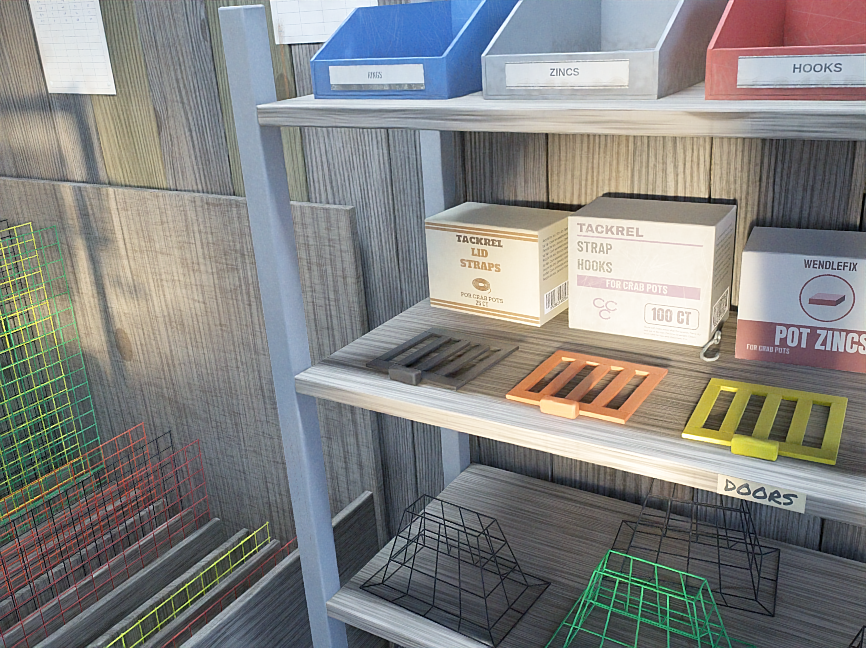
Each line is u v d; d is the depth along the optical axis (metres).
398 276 1.438
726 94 0.684
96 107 1.704
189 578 1.706
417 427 1.535
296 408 1.030
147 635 1.631
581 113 0.703
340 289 1.449
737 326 0.959
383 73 0.851
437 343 1.062
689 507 1.290
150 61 1.574
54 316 1.964
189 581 1.708
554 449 0.839
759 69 0.664
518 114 0.734
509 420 0.869
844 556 1.182
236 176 1.559
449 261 1.157
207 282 1.630
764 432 0.802
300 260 1.476
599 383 0.936
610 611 0.974
